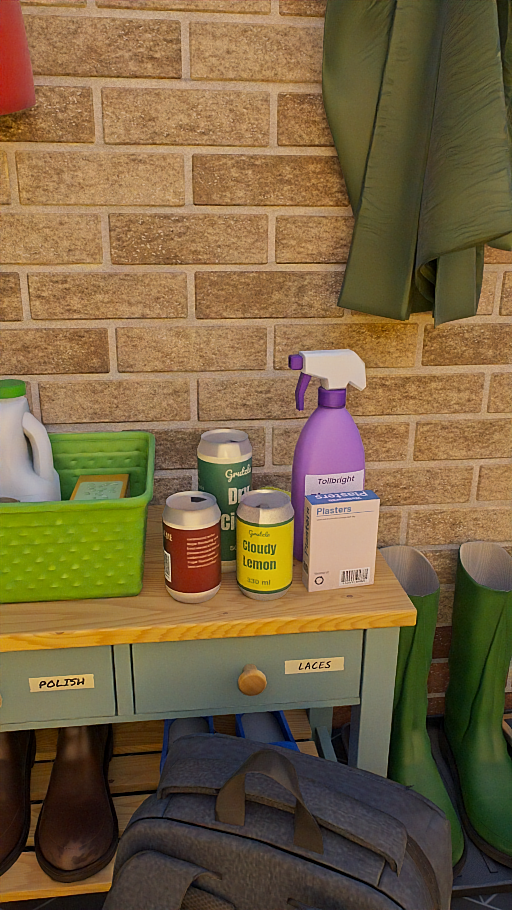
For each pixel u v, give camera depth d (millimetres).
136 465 1019
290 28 915
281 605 823
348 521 831
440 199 813
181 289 1009
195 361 1047
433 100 833
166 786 616
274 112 950
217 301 1022
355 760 903
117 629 777
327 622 806
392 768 1116
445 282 922
